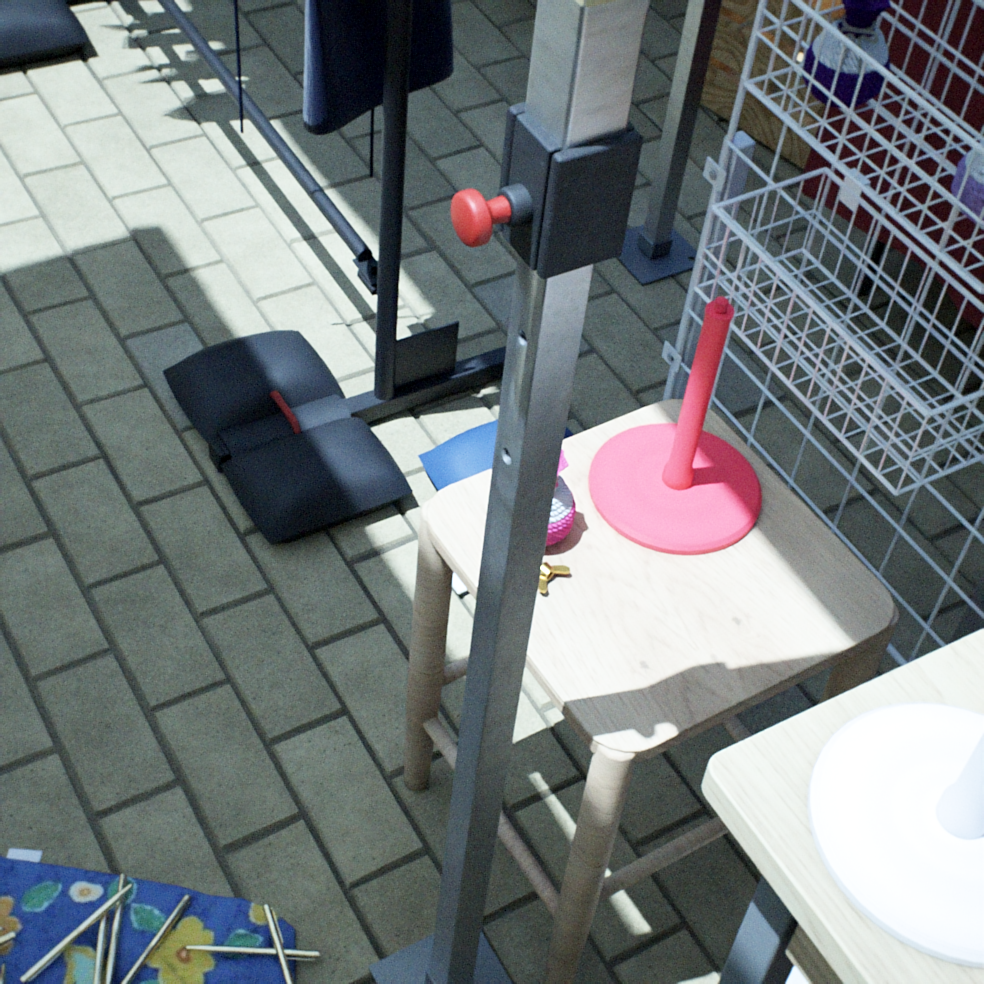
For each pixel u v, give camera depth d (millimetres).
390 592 1910
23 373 2111
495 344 2231
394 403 2091
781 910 927
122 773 1710
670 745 1255
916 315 1442
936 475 1352
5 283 2237
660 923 1641
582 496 1414
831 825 852
